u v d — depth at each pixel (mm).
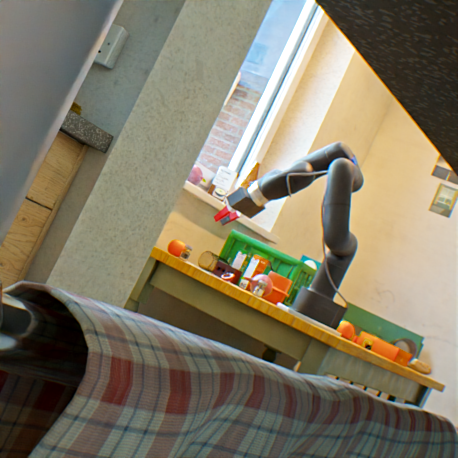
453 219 4212
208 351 263
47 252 2078
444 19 329
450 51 358
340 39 4168
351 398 353
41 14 160
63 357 222
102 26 173
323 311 2974
